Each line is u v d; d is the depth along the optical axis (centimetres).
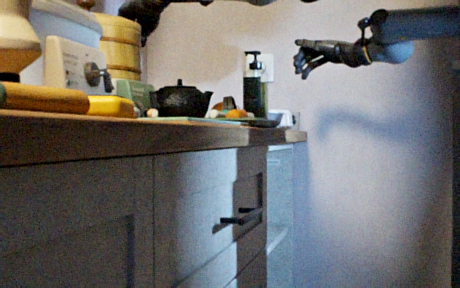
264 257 129.6
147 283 63.2
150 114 101.7
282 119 173.2
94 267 52.9
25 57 53.3
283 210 188.6
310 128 189.7
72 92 51.5
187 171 76.7
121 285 58.6
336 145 188.2
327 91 188.4
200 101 125.8
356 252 187.7
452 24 131.4
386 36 140.7
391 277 185.7
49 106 47.7
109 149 49.0
